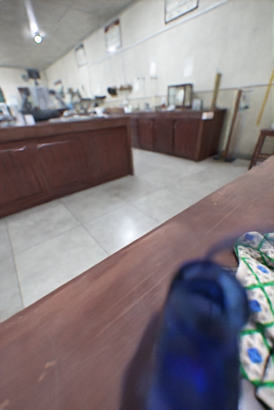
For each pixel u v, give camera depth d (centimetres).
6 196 173.3
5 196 172.7
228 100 301.5
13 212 187.2
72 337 16.4
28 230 160.5
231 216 32.2
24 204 187.4
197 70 321.6
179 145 329.1
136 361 14.6
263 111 270.0
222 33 271.1
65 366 14.5
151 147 392.7
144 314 17.9
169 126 330.1
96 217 173.9
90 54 554.0
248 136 299.6
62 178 203.4
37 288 107.3
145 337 16.1
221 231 28.6
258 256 22.2
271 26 228.2
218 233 28.2
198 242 26.7
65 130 183.1
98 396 12.9
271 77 241.6
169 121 325.2
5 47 577.5
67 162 199.7
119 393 13.0
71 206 196.3
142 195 211.5
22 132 159.7
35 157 176.7
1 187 167.5
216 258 23.8
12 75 845.9
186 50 322.7
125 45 429.6
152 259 24.2
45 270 119.2
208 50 295.1
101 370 14.2
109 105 583.9
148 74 410.5
